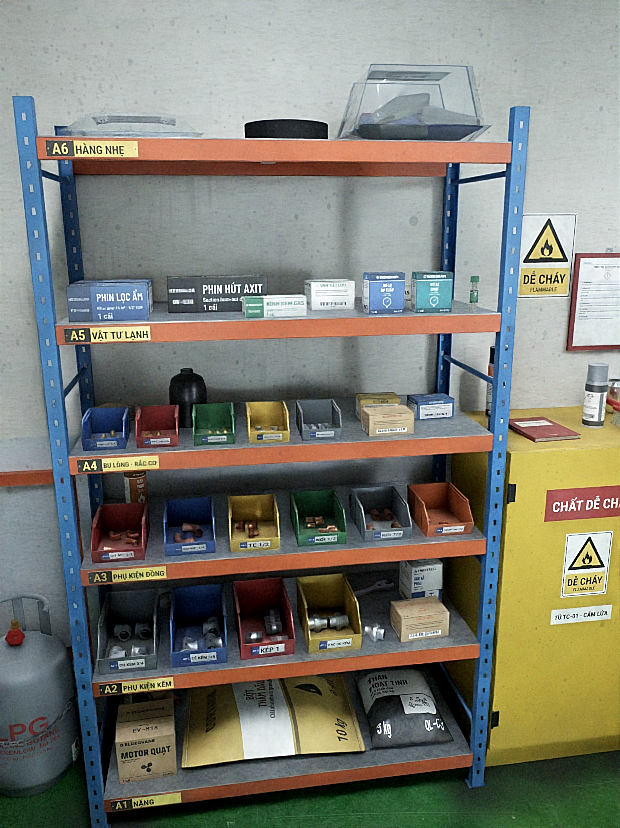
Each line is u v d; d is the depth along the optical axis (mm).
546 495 2037
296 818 2112
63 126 1980
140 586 2419
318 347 2301
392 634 2136
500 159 1731
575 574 2123
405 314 1814
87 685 1918
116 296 1704
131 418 2070
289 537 2012
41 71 1972
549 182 2281
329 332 1775
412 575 2244
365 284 1829
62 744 2207
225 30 2018
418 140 1687
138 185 2088
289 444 1837
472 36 2128
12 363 2162
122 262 2137
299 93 2093
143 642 2096
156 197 2105
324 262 2233
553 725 2259
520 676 2189
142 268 2151
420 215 2242
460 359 2389
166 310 1934
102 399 2234
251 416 1981
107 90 2010
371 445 1872
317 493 2122
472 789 2217
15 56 1953
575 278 2357
